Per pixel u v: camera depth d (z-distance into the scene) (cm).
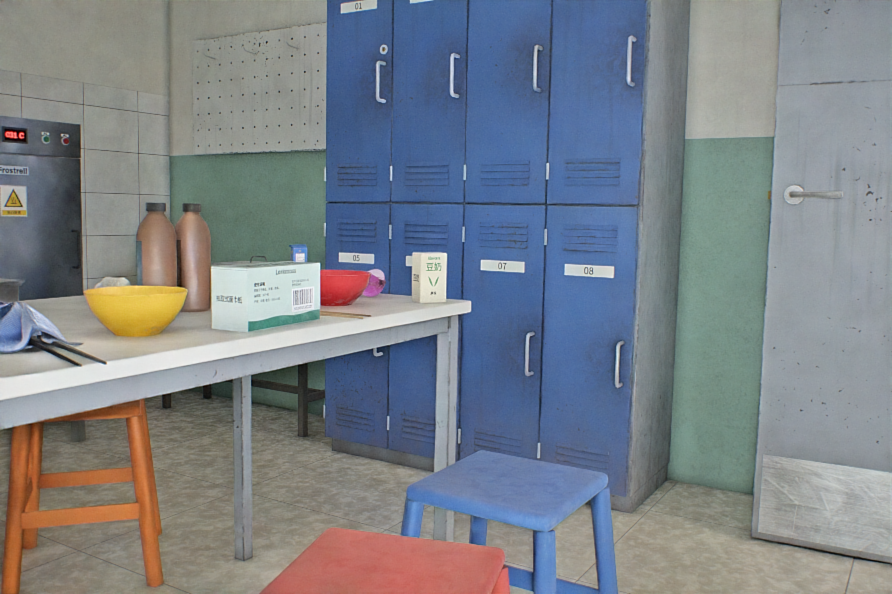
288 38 362.3
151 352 106.9
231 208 391.9
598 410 252.7
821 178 218.8
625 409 248.1
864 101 212.2
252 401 394.5
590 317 251.8
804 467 226.7
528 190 259.5
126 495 262.5
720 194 272.1
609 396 250.5
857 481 220.2
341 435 307.8
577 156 249.9
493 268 268.2
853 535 221.7
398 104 282.9
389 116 285.2
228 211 393.1
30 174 294.6
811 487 226.2
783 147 223.0
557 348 258.4
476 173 268.9
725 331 274.8
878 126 211.0
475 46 265.4
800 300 223.9
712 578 209.5
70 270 311.3
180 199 410.3
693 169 276.2
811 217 220.9
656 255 257.2
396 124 283.9
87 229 375.1
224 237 395.9
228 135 386.2
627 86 240.0
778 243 225.6
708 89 271.5
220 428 346.2
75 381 96.8
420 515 143.5
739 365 273.2
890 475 216.0
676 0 257.9
